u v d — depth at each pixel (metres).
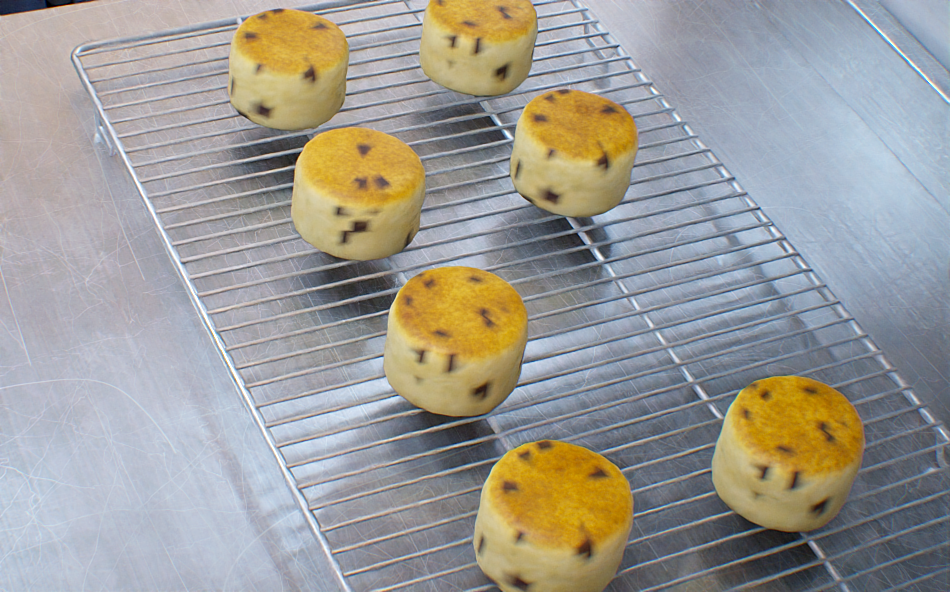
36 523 0.812
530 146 0.962
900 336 0.959
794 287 0.982
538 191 0.971
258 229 0.977
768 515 0.814
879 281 0.992
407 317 0.847
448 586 0.807
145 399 0.876
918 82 1.047
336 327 0.926
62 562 0.797
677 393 0.912
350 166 0.925
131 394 0.878
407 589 0.804
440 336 0.839
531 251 0.984
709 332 0.948
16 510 0.816
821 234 1.018
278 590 0.797
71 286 0.931
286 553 0.813
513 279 0.966
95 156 1.011
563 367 0.919
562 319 0.946
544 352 0.926
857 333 0.932
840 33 1.109
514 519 0.760
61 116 1.035
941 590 0.828
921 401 0.896
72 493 0.827
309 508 0.807
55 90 1.053
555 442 0.794
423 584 0.807
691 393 0.913
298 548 0.816
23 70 1.065
